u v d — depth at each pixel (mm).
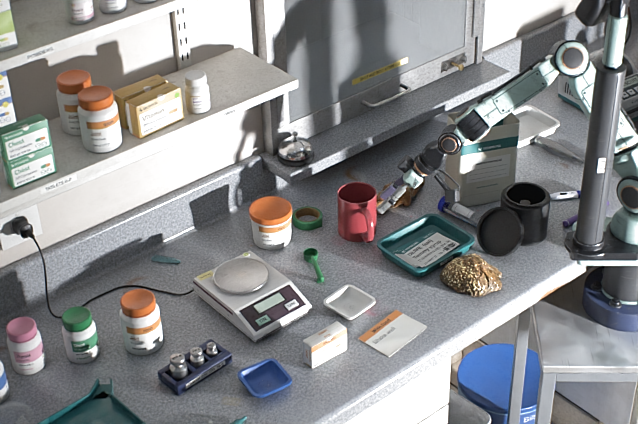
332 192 2523
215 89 2154
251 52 2343
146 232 2338
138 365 2078
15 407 1997
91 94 1944
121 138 1998
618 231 2229
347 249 2350
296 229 2412
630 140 2158
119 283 2277
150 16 1892
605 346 2267
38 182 1906
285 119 2452
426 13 2827
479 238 2326
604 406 2982
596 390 2983
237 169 2432
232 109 2101
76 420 1949
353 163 2618
